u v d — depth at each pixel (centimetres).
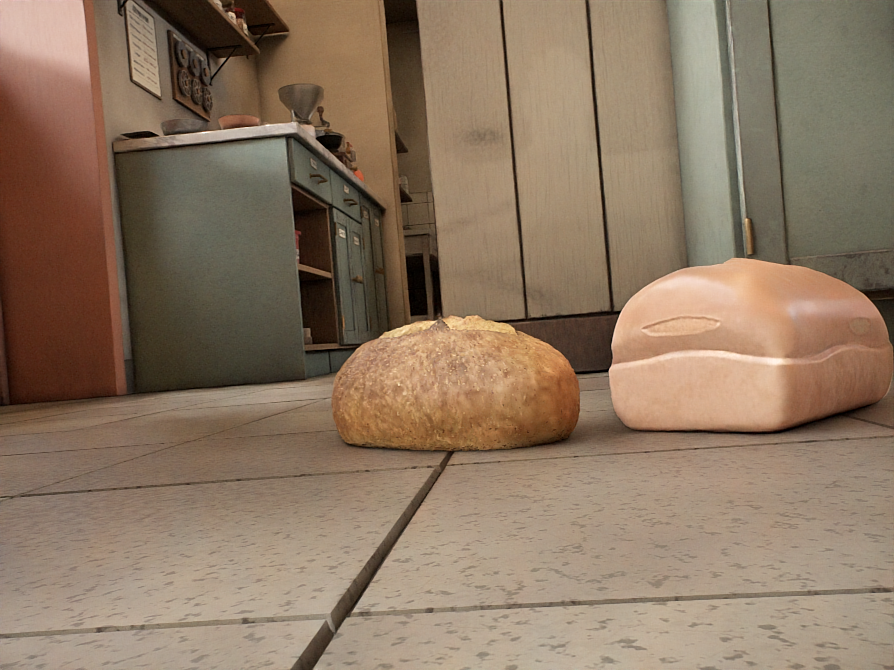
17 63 260.4
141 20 296.8
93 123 258.1
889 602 23.7
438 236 161.0
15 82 260.5
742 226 120.1
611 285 158.2
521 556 31.6
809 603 24.0
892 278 116.8
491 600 26.7
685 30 141.7
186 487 56.6
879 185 117.4
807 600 24.3
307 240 312.5
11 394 260.9
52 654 25.2
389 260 420.9
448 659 22.0
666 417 63.2
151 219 267.9
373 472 56.0
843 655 20.3
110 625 27.6
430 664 21.7
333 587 29.6
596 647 22.0
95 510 50.5
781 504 36.8
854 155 117.7
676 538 32.4
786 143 118.6
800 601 24.3
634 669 20.4
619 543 32.4
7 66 260.8
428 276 587.1
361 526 39.3
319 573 31.6
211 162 265.9
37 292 260.0
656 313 62.8
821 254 118.2
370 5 421.6
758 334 57.4
